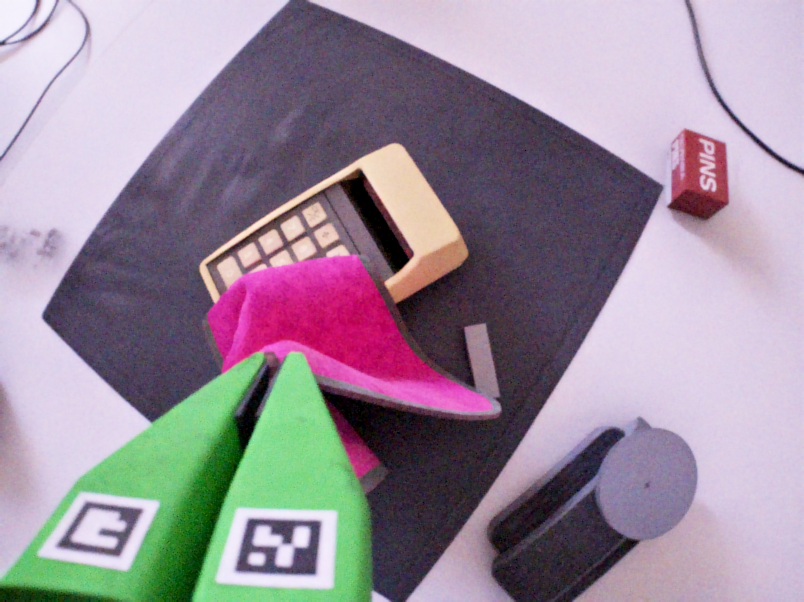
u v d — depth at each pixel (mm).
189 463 72
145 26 342
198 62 330
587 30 322
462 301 286
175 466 70
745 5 327
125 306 294
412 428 273
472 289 287
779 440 259
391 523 263
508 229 293
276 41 328
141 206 307
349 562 54
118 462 69
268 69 323
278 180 305
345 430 212
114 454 71
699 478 259
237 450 92
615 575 251
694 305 280
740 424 264
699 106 307
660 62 315
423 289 288
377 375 261
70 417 282
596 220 292
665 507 223
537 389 274
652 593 246
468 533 261
